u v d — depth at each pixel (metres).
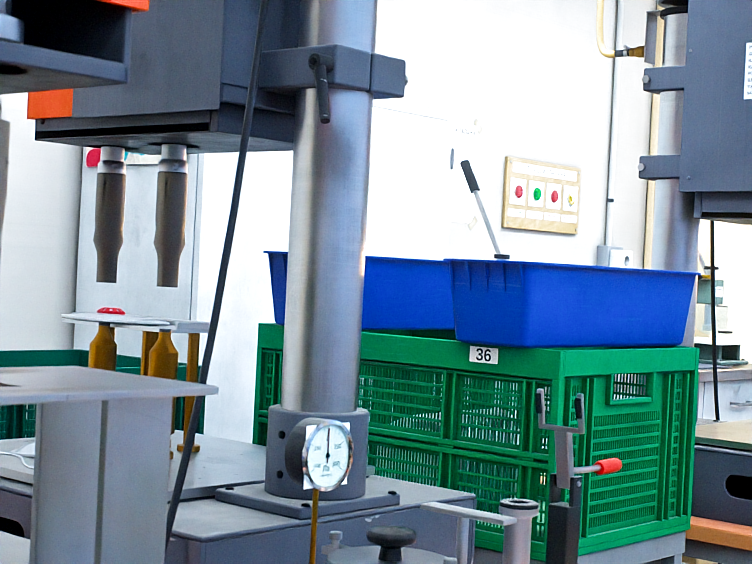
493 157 4.039
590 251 4.476
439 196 3.179
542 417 1.519
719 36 2.384
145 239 2.726
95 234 1.797
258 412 2.187
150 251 2.714
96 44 0.962
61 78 0.934
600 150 4.495
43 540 1.002
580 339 1.907
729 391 4.048
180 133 1.562
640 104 4.681
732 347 4.289
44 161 2.828
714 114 2.386
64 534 1.017
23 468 1.590
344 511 1.487
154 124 1.593
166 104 1.548
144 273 2.725
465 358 1.905
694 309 2.539
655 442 2.023
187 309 2.632
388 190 3.037
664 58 2.549
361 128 1.504
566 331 1.878
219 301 1.386
